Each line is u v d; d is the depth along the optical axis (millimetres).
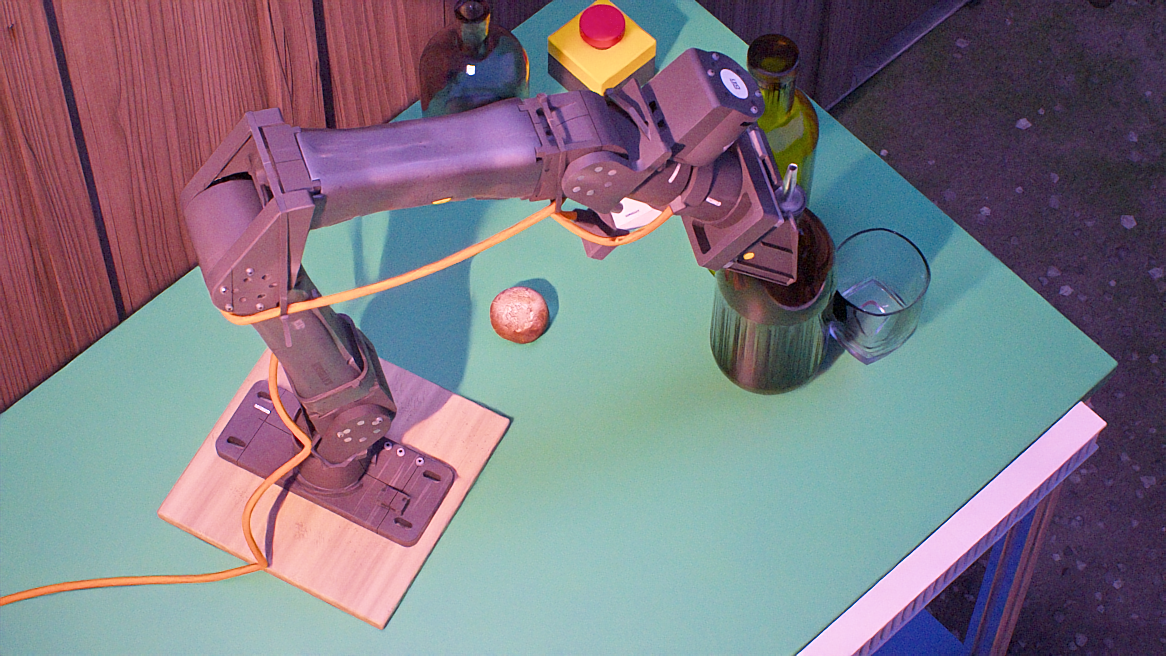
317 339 2149
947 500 2376
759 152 2202
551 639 2311
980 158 3607
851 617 2326
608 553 2350
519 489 2378
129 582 2326
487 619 2319
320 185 1982
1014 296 2474
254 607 2323
